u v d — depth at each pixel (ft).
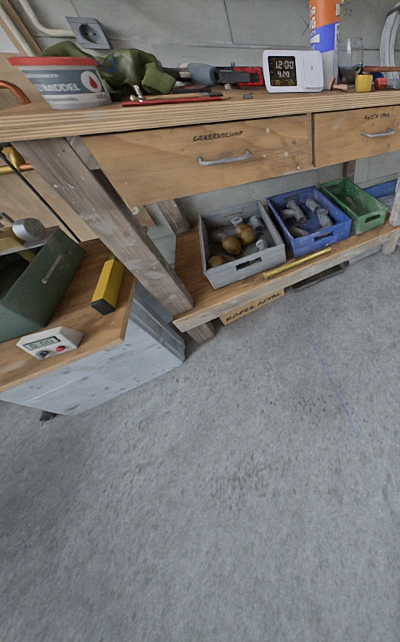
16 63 1.024
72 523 1.708
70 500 1.798
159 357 2.342
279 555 1.595
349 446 2.053
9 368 1.440
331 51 1.871
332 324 3.023
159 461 1.976
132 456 2.001
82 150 1.261
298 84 1.846
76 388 2.018
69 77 1.117
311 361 2.644
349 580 1.518
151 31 2.269
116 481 1.880
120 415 2.236
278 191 4.173
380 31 3.429
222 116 1.453
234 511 1.753
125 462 1.971
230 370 2.567
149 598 1.467
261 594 1.478
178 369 2.575
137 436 2.109
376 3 3.175
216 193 3.590
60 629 1.386
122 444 2.065
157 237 3.517
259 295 2.764
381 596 1.472
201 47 2.524
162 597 1.470
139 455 2.006
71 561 1.577
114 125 1.218
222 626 1.393
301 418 2.216
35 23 1.867
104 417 2.224
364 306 3.250
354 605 1.447
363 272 3.786
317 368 2.583
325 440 2.086
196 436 2.109
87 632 1.379
